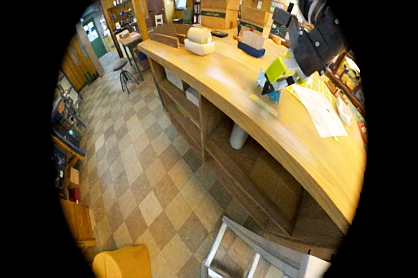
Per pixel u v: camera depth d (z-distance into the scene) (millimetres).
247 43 366
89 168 924
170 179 976
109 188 855
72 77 1635
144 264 516
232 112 227
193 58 328
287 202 468
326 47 76
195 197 905
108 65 2746
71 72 1542
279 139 172
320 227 256
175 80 670
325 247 183
